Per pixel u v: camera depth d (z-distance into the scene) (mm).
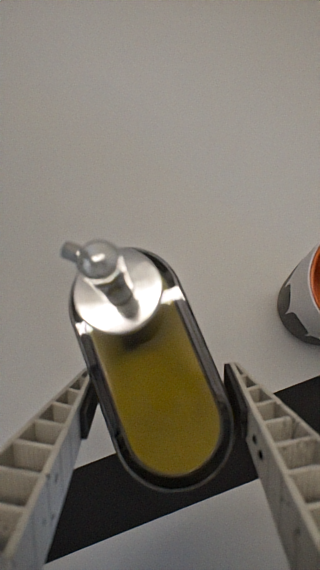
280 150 261
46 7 291
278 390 226
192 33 283
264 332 234
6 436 224
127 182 258
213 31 283
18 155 264
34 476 81
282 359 230
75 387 127
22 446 92
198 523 212
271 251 245
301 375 228
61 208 255
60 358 233
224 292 240
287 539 78
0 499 84
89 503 215
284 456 91
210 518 212
